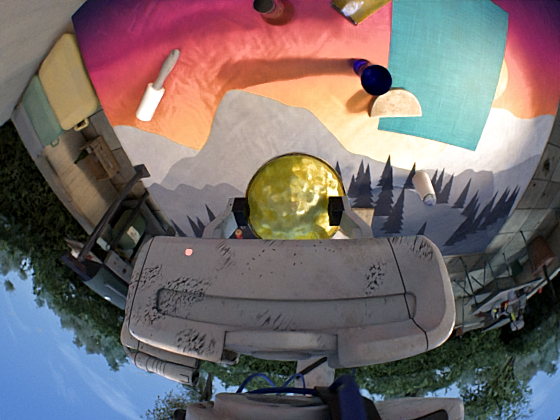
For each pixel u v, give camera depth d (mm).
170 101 529
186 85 491
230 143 612
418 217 686
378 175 600
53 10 217
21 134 765
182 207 870
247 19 354
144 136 630
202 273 116
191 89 499
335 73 421
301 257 119
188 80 480
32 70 494
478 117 374
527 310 951
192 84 488
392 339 73
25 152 1065
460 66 306
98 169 1750
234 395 83
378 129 498
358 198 679
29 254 1203
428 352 2688
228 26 369
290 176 166
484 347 2135
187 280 113
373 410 51
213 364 3248
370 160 571
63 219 1619
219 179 722
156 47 408
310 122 526
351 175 621
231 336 87
